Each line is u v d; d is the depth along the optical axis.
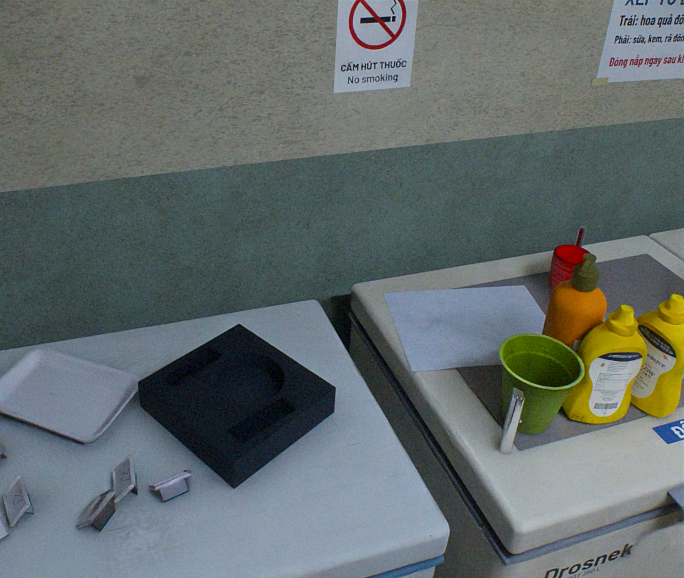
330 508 0.903
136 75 1.115
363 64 1.222
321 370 1.140
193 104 1.166
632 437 0.987
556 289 1.021
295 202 1.316
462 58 1.276
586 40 1.337
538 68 1.335
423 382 1.090
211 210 1.272
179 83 1.142
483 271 1.370
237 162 1.241
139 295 1.312
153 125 1.163
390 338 1.188
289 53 1.174
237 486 0.931
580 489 0.906
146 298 1.319
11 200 1.151
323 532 0.871
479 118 1.349
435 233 1.453
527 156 1.429
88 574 0.813
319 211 1.342
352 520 0.887
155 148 1.183
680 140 1.539
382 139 1.307
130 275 1.286
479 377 1.095
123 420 1.035
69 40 1.059
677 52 1.417
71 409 1.048
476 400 1.054
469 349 1.154
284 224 1.332
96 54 1.081
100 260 1.253
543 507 0.882
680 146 1.548
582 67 1.365
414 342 1.174
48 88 1.083
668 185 1.595
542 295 1.295
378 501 0.913
